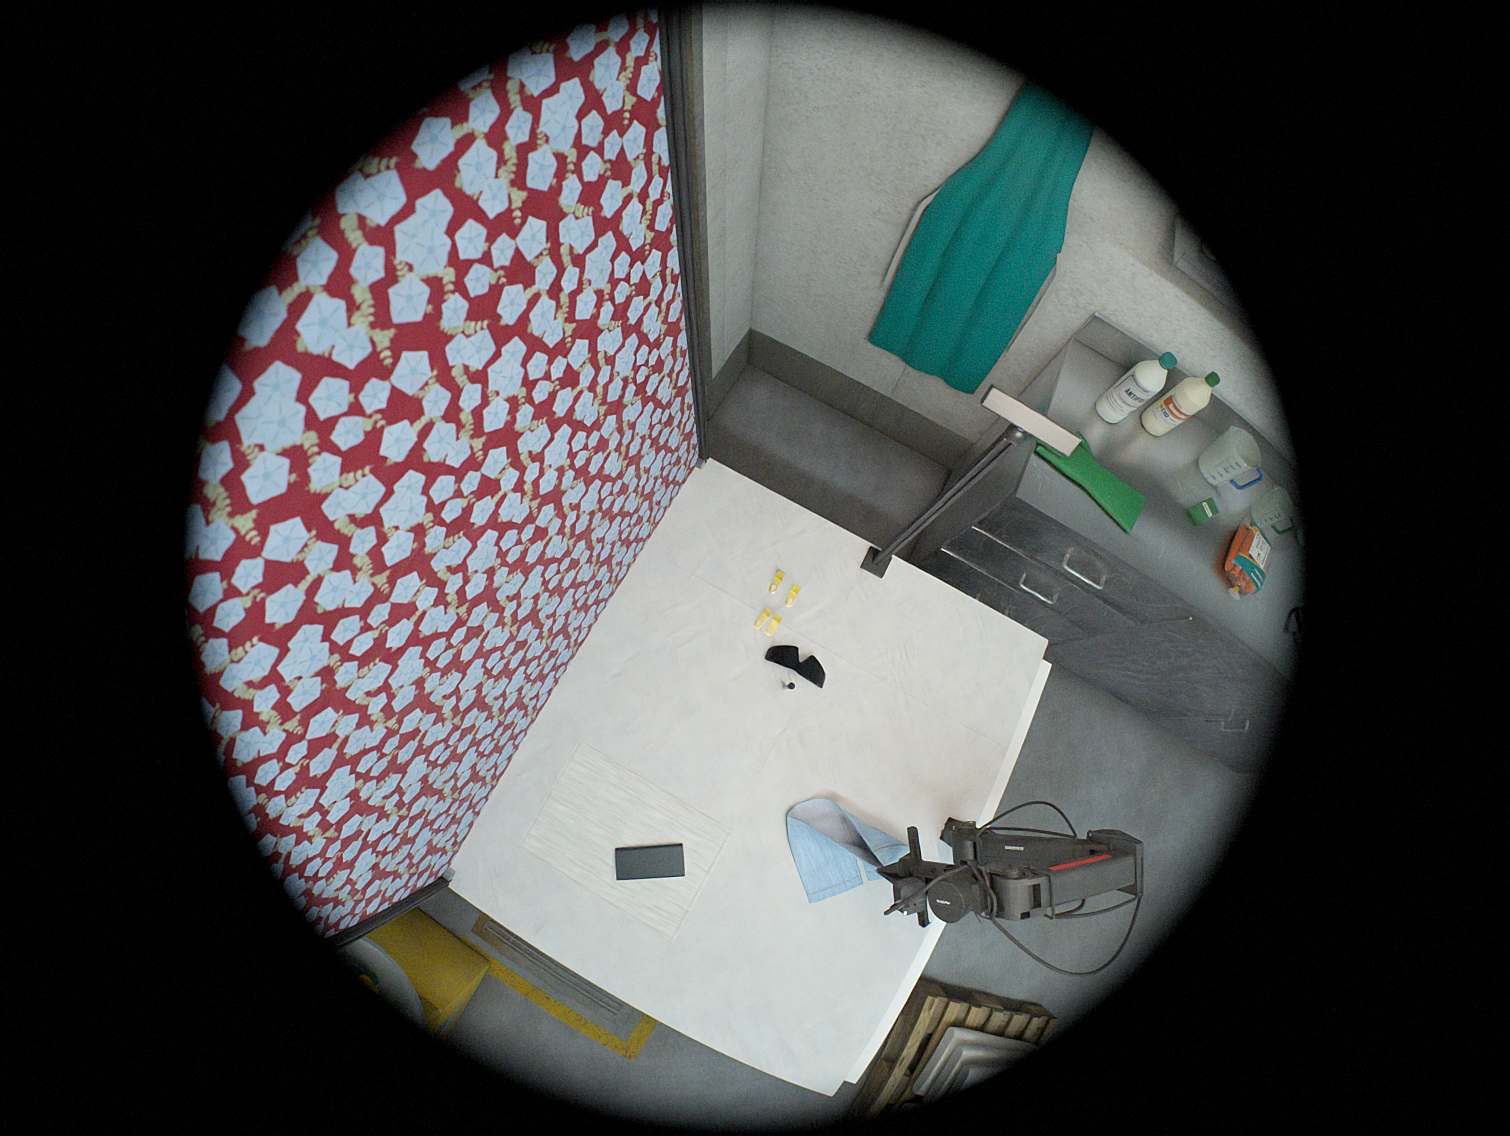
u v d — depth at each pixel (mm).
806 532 1204
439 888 914
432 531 485
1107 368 1271
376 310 311
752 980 941
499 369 461
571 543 806
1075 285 1178
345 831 556
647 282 620
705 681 1101
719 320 1711
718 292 1579
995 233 1131
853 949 964
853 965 955
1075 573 1234
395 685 541
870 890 998
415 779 679
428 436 420
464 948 1553
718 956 952
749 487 1229
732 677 1106
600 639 1116
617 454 800
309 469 323
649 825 1015
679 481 1178
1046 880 668
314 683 416
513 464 560
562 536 764
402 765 629
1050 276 1198
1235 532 1157
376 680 504
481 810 1004
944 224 1184
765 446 2158
